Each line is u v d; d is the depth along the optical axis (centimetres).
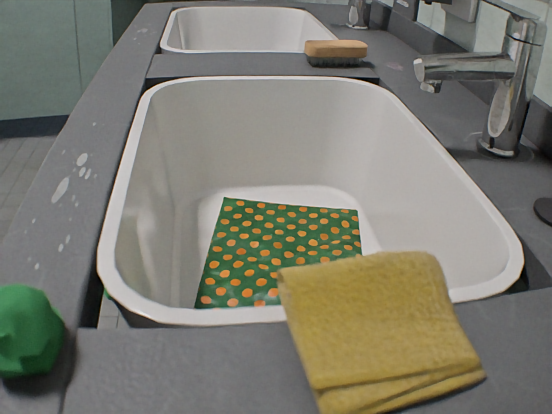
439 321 24.6
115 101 52.1
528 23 37.5
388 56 73.9
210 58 67.1
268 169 65.9
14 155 212.2
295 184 67.4
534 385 21.7
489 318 26.3
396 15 86.0
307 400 21.6
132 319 27.5
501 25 54.7
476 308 27.1
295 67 64.9
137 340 24.1
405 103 55.9
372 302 25.0
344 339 23.6
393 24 88.0
